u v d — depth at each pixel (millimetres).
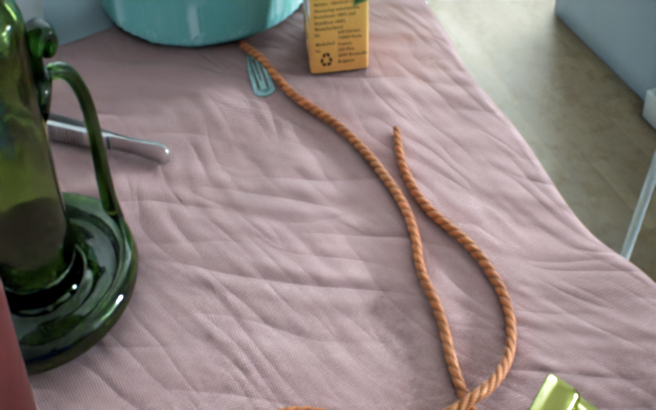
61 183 511
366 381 408
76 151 531
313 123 545
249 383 409
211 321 435
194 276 457
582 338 421
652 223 1863
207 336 429
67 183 511
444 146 526
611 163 2002
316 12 557
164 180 511
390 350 420
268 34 617
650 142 2050
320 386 406
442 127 538
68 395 406
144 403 402
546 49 2330
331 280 453
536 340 422
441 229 476
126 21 608
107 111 559
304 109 555
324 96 564
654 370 404
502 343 421
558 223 476
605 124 2102
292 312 438
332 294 446
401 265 458
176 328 433
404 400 400
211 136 537
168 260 465
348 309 439
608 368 409
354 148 527
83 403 403
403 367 413
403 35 610
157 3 585
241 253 467
